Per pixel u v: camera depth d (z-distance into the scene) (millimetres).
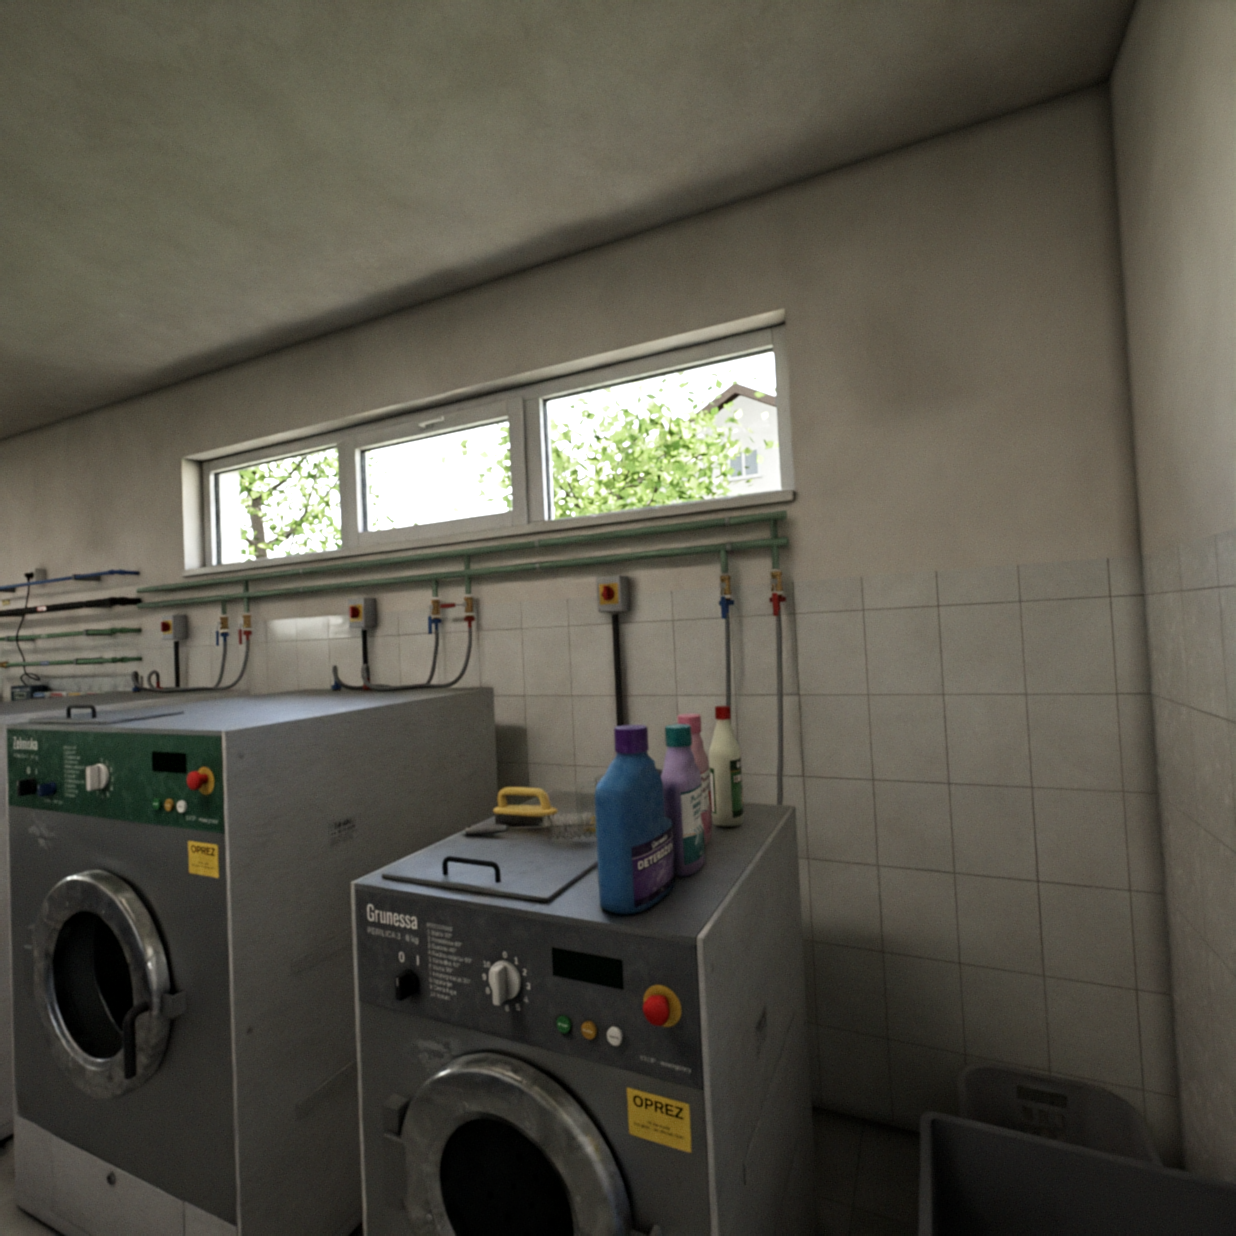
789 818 1549
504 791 1594
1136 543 1672
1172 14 1292
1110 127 1698
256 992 1434
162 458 3373
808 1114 1563
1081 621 1720
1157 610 1575
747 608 2093
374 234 2190
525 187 1996
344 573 2832
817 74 1635
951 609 1848
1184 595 1405
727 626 2059
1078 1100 1658
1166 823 1601
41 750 1707
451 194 2011
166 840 1485
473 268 2419
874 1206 1650
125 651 3502
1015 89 1712
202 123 1696
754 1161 1129
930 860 1869
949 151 1854
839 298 1978
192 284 2435
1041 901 1756
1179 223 1317
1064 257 1739
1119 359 1688
